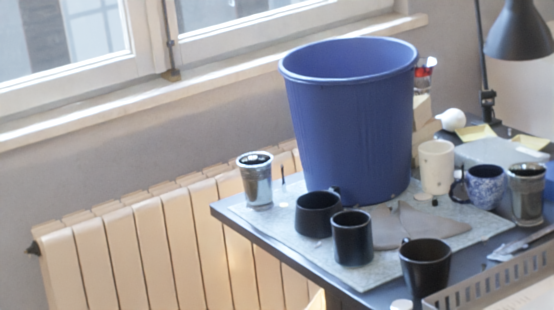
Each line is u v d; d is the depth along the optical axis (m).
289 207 2.371
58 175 2.600
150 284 2.689
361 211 2.097
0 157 2.504
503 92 3.209
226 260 2.799
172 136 2.745
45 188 2.591
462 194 2.349
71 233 2.528
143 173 2.730
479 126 2.655
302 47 2.413
